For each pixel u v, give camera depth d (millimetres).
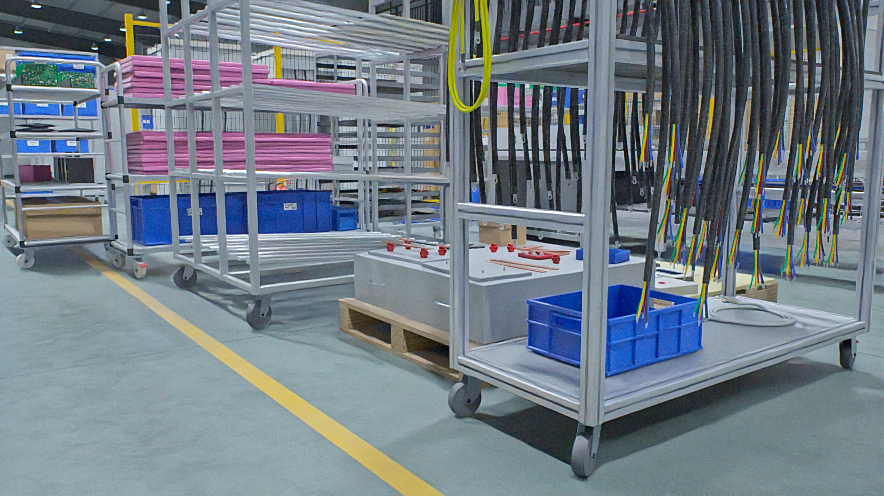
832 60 1806
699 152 1483
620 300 2164
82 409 1995
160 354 2533
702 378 1763
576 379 1721
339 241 3793
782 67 1712
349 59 5755
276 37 3629
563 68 1962
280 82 4438
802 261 1928
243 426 1870
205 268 3309
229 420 1912
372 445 1748
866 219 2268
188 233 4228
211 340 2716
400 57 4051
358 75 5042
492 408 1998
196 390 2152
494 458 1673
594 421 1531
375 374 2303
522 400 2061
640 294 2101
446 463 1647
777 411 1972
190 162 3359
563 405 1610
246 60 2685
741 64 1572
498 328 2223
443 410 1983
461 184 1858
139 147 4000
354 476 1582
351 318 2810
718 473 1594
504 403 2037
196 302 3402
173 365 2403
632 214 4833
